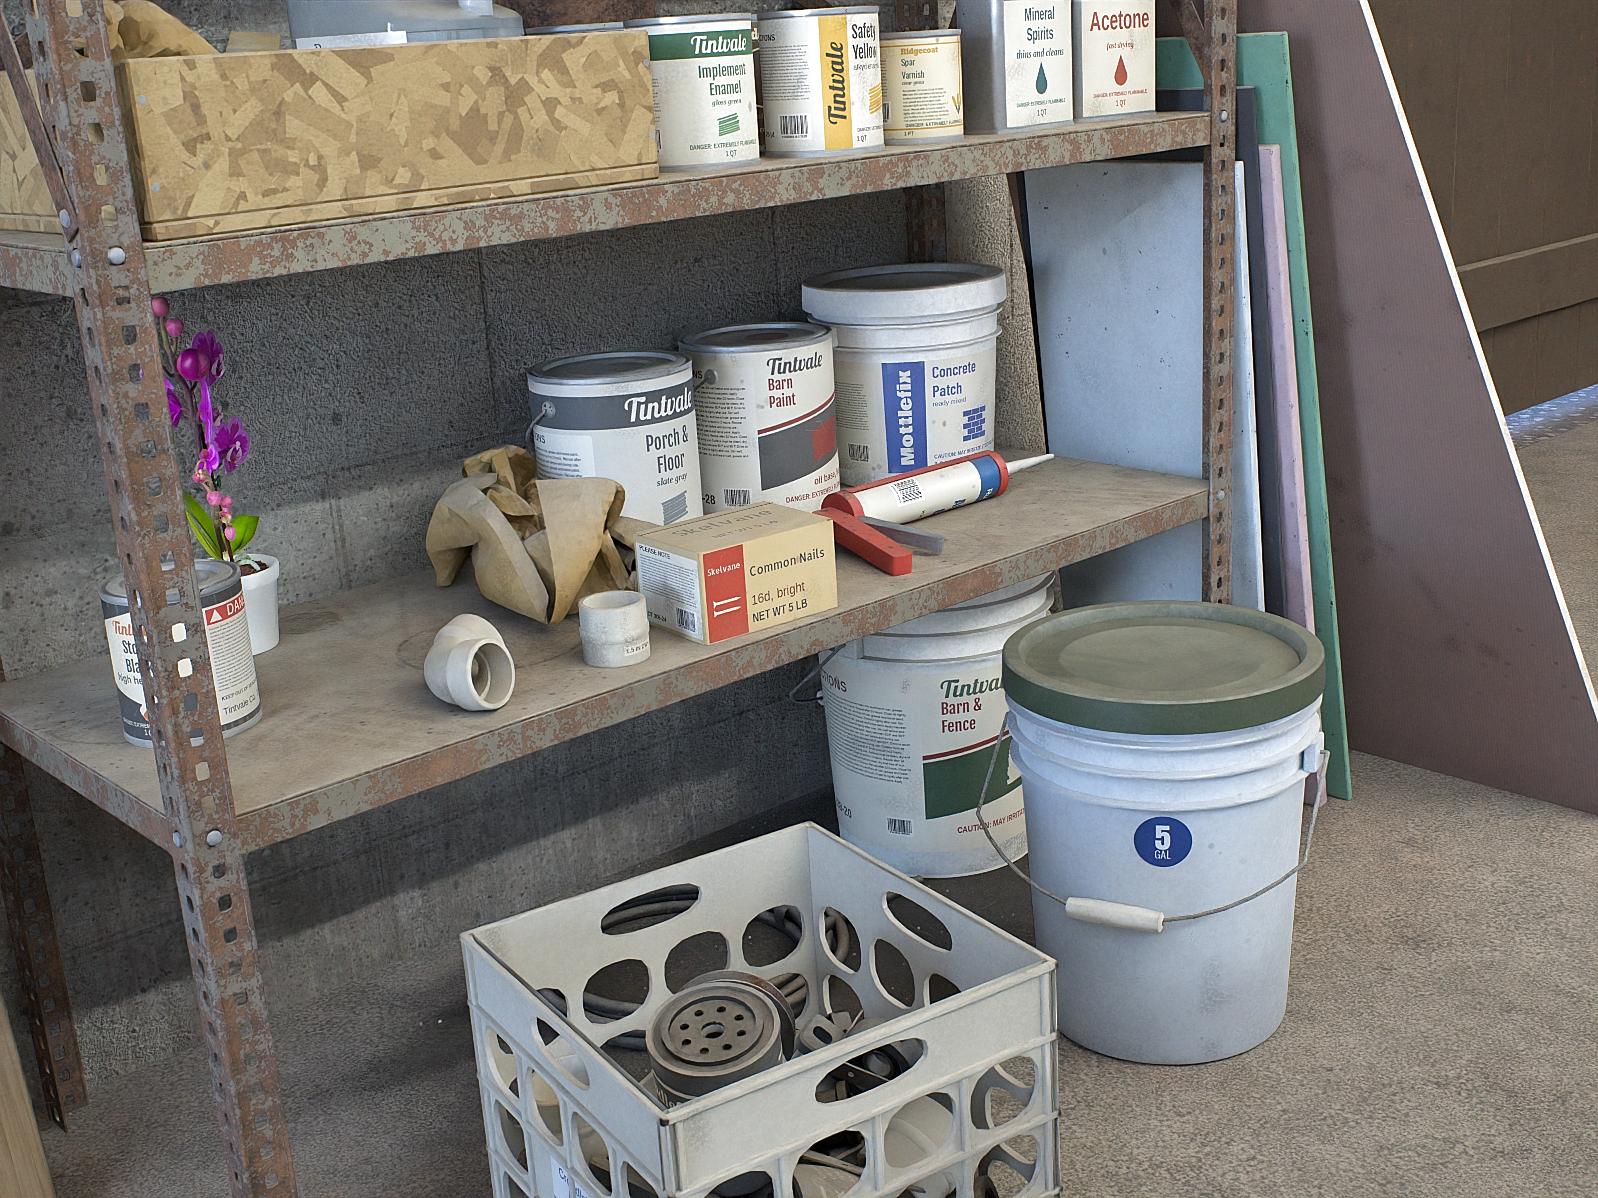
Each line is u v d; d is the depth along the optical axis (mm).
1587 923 1923
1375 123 1930
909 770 2070
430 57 1318
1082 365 2197
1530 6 3836
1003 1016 1329
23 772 1662
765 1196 1341
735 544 1606
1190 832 1623
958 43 1703
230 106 1221
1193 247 2021
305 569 1841
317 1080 1779
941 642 2011
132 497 1214
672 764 2214
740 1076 1259
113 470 1225
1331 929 1945
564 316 1994
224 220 1232
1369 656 2304
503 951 1458
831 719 2135
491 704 1470
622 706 1530
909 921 2020
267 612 1660
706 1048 1279
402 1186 1604
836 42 1592
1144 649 1743
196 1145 1684
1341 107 1950
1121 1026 1709
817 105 1606
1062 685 1628
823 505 1909
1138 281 2093
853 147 1622
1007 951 1379
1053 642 1778
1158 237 2051
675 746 2213
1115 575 2273
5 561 1643
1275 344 2021
